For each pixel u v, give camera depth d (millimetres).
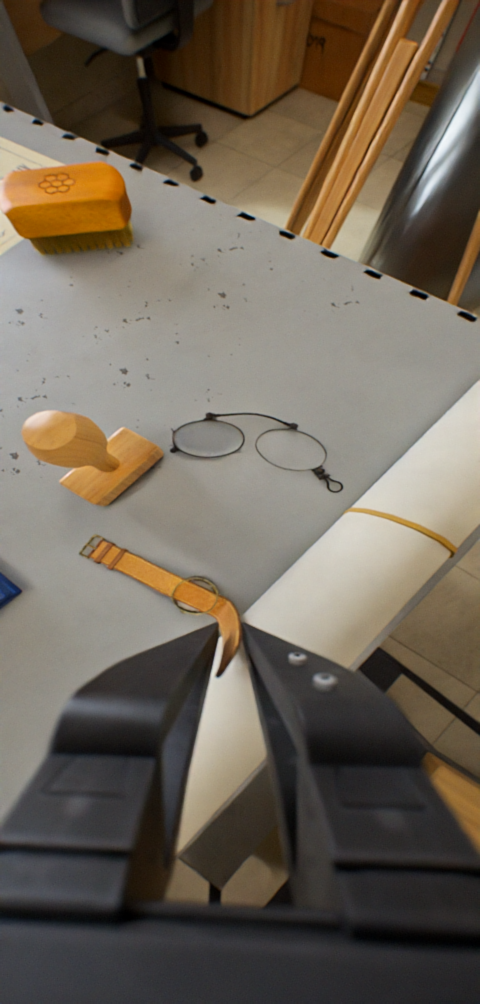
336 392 196
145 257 225
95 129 1503
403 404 193
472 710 909
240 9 1173
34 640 169
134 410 198
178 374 203
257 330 208
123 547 179
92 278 222
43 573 177
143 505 184
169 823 61
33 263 227
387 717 51
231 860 648
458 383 195
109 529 181
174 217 233
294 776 67
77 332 212
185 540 178
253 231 227
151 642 167
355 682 62
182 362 205
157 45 1038
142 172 244
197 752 110
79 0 969
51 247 224
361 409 193
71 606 172
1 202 192
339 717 51
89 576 176
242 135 1463
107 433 195
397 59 403
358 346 203
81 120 1509
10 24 994
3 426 198
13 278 224
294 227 923
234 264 221
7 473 191
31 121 261
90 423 120
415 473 140
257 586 171
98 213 198
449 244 770
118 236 221
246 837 656
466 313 206
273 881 835
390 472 154
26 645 168
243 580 172
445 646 949
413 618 970
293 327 208
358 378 198
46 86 1353
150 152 1457
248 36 1224
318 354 203
